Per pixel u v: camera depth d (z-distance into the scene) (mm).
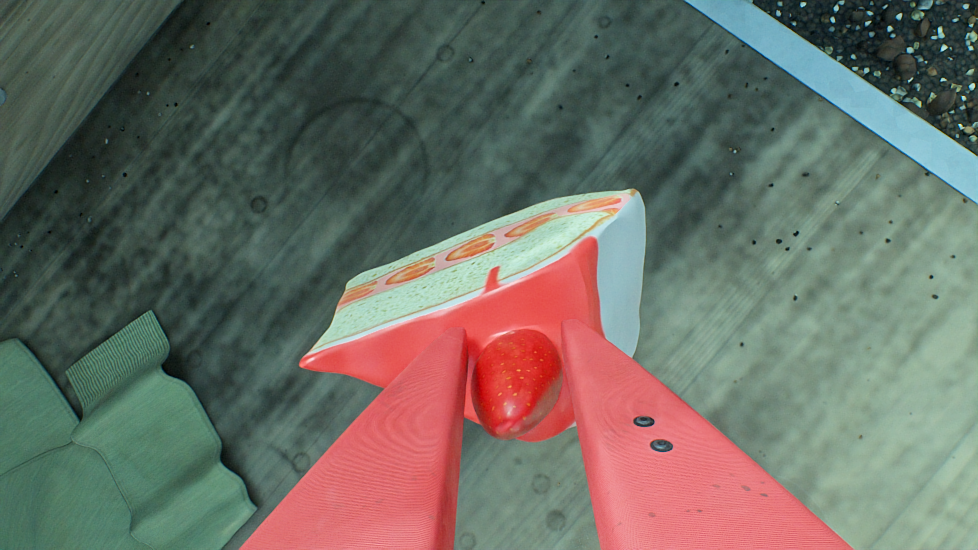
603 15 457
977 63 459
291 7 497
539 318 183
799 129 427
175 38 510
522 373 162
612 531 101
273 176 483
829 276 413
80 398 485
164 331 483
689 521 98
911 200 411
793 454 405
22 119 473
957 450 391
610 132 446
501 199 453
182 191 494
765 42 435
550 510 425
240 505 447
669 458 114
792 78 431
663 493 105
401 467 117
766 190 425
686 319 425
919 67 463
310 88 486
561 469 426
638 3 454
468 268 204
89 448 477
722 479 107
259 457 460
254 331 472
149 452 469
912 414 397
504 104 461
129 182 502
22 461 484
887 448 397
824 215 418
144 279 491
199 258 485
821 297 413
